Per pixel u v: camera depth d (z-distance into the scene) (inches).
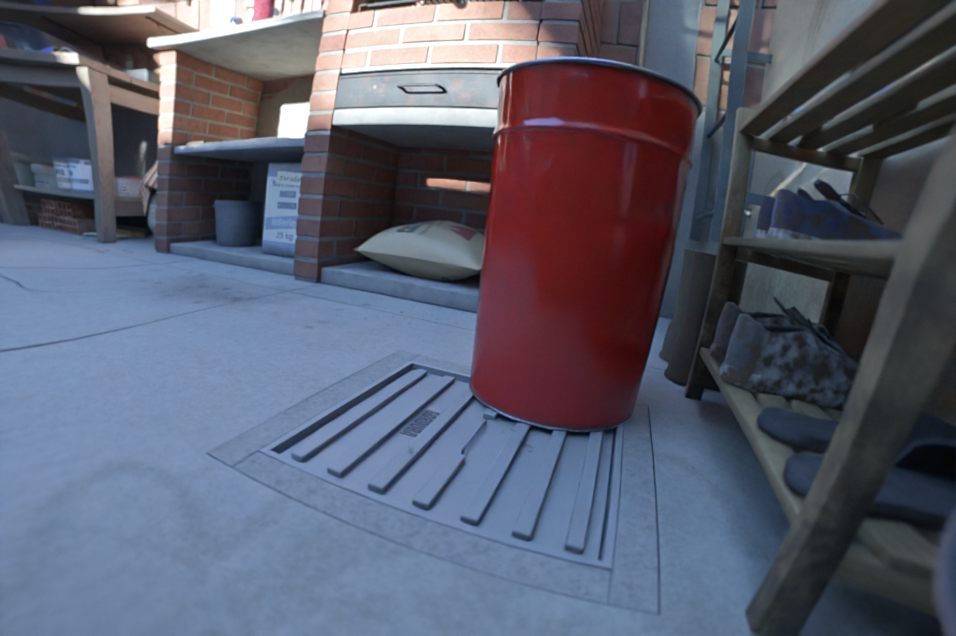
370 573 11.79
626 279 20.85
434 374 29.79
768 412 16.13
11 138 97.54
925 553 8.88
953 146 7.18
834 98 15.85
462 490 17.41
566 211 20.10
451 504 16.39
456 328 40.59
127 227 90.37
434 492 16.48
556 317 21.49
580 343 21.62
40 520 10.64
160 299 36.55
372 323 38.39
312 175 49.44
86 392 17.89
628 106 18.20
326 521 13.72
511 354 23.10
